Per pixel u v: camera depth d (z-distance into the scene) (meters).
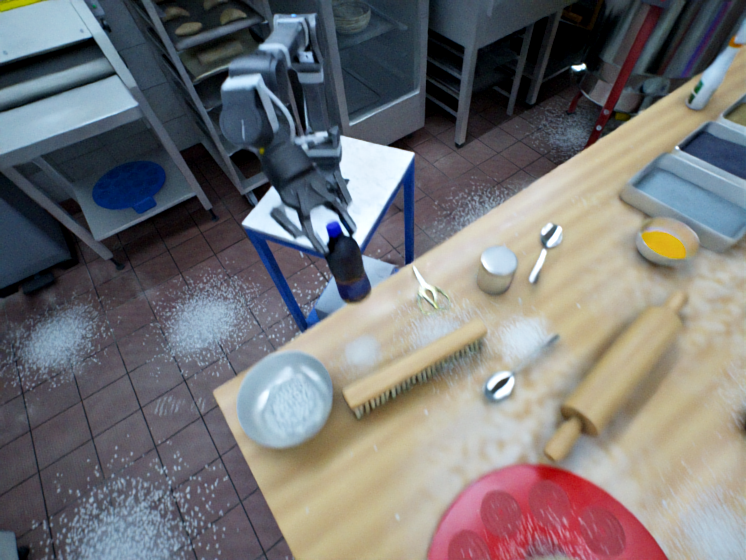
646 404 0.707
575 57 2.707
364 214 1.046
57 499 1.478
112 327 1.879
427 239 2.097
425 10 1.907
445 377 0.751
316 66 0.831
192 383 1.705
